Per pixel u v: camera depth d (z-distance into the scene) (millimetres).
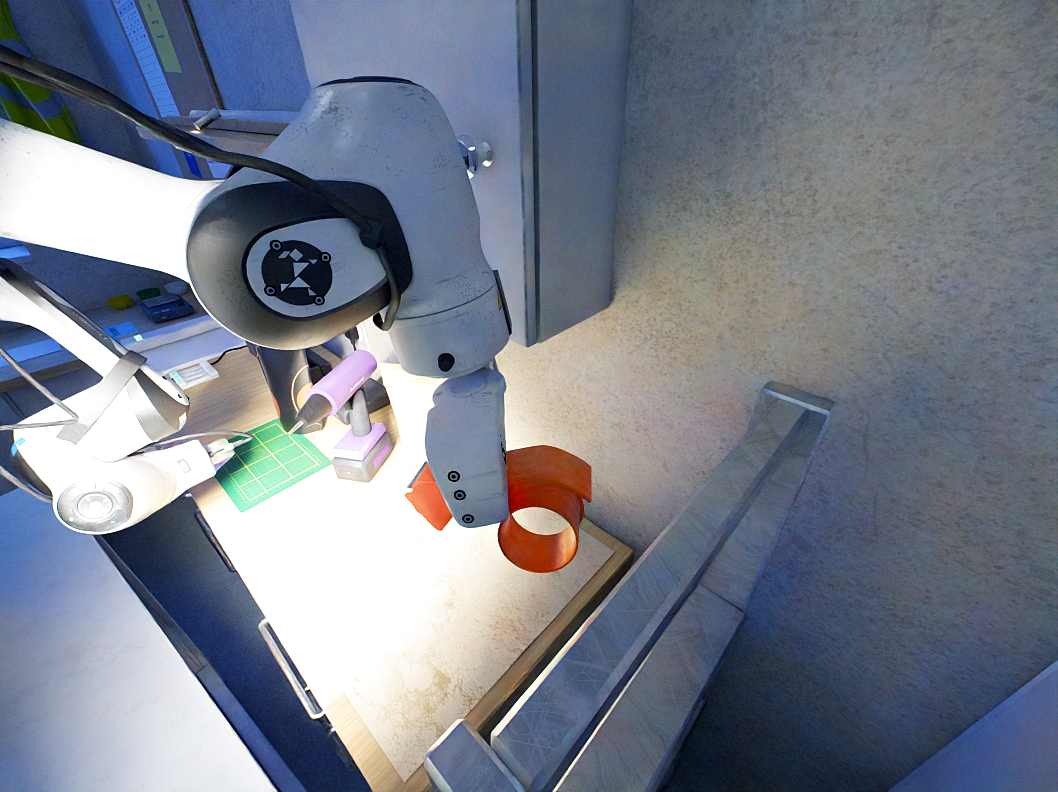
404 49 423
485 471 302
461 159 284
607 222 506
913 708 528
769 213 409
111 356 570
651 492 672
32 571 748
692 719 669
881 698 552
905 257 358
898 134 331
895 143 334
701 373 528
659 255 500
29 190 252
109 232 279
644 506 696
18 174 247
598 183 469
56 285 1942
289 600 667
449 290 295
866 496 459
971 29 289
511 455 435
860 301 391
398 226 262
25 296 519
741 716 757
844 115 347
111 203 275
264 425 1019
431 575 695
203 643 1530
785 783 754
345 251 241
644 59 426
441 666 585
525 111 369
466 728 202
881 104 331
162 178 292
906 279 364
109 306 2057
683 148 436
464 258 297
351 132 242
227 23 936
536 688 215
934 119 316
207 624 1585
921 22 301
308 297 240
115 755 536
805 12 337
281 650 1504
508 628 624
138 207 284
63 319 540
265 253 223
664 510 670
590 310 548
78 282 1987
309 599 667
